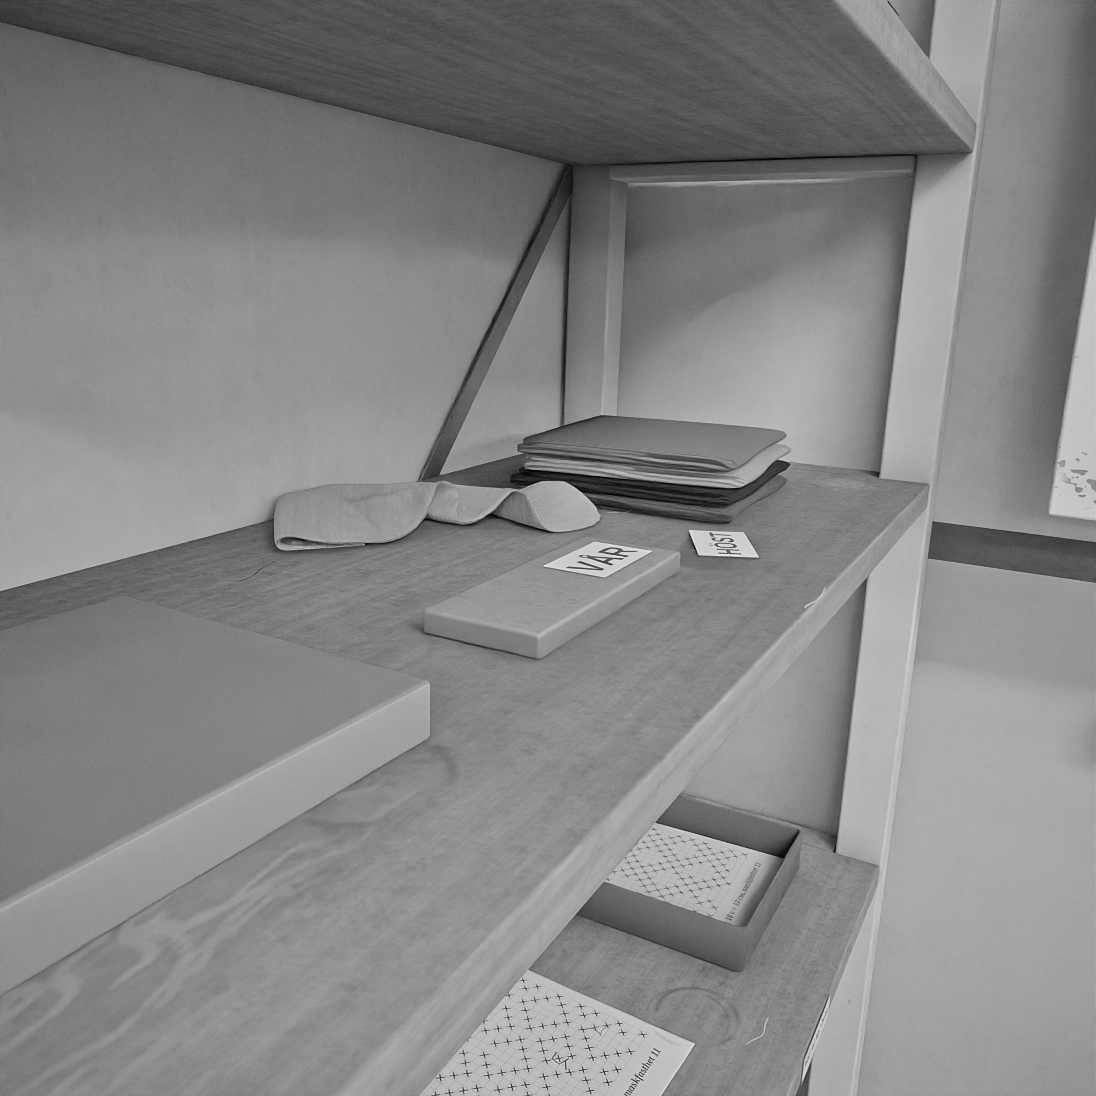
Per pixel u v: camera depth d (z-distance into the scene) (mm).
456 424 815
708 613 480
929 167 779
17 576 500
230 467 615
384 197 705
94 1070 195
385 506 648
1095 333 679
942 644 912
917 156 782
